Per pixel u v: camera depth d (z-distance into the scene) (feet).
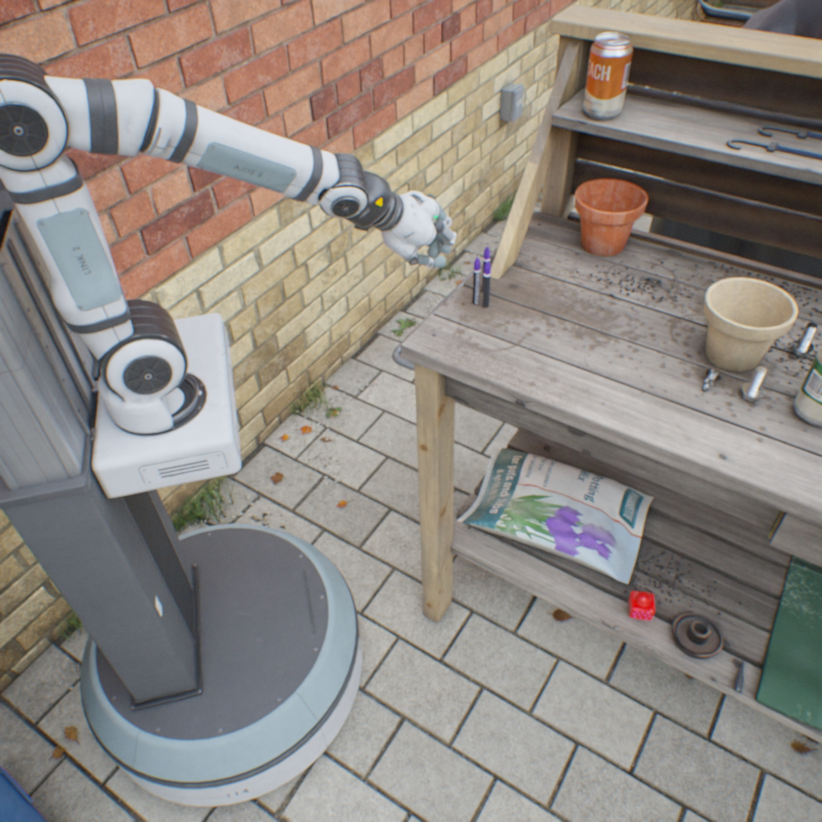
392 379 8.177
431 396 4.198
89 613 3.958
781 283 4.248
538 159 4.237
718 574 5.254
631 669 5.685
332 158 3.204
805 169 3.541
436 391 4.156
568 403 3.604
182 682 4.692
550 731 5.374
